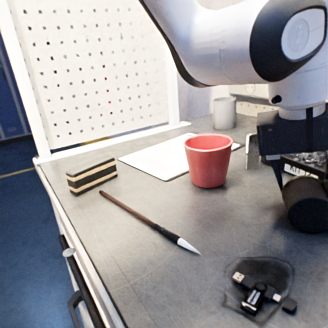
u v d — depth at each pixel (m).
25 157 3.457
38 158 0.870
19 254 1.780
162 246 0.447
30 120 0.805
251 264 0.396
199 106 1.483
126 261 0.424
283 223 0.474
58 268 1.630
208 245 0.440
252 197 0.557
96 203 0.591
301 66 0.336
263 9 0.292
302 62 0.319
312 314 0.323
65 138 0.902
